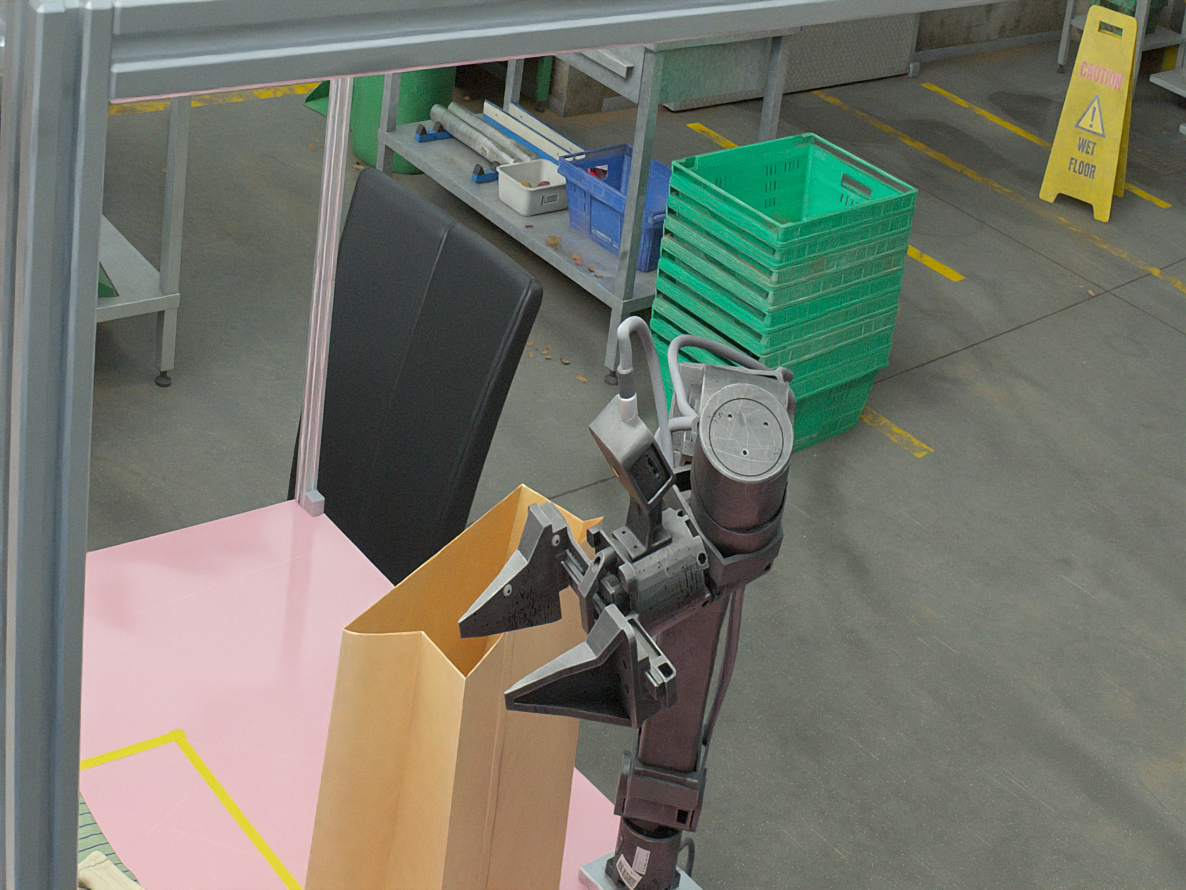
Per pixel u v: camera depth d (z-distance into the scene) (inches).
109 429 162.60
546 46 19.36
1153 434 195.88
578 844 64.58
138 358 175.75
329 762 49.08
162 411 167.43
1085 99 261.54
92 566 75.15
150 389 170.72
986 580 162.97
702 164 181.57
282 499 157.61
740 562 43.04
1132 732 142.32
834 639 151.03
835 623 153.35
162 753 65.12
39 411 16.13
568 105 261.57
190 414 167.95
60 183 15.97
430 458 107.85
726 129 268.98
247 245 204.16
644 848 60.93
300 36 17.40
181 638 71.88
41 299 15.89
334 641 73.73
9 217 16.07
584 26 19.67
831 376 179.57
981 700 144.97
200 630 72.64
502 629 43.92
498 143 213.07
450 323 109.34
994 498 177.79
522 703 40.90
